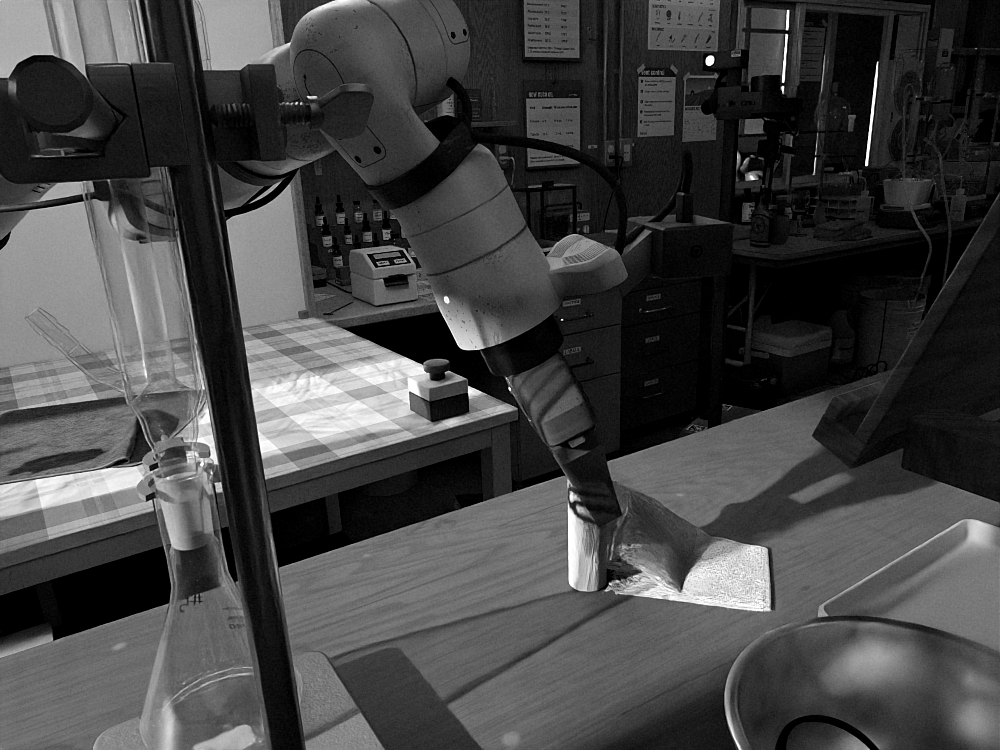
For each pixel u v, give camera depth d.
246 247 1.699
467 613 0.529
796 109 2.271
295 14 2.405
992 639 0.476
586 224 3.094
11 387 1.364
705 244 0.461
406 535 0.636
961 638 0.384
